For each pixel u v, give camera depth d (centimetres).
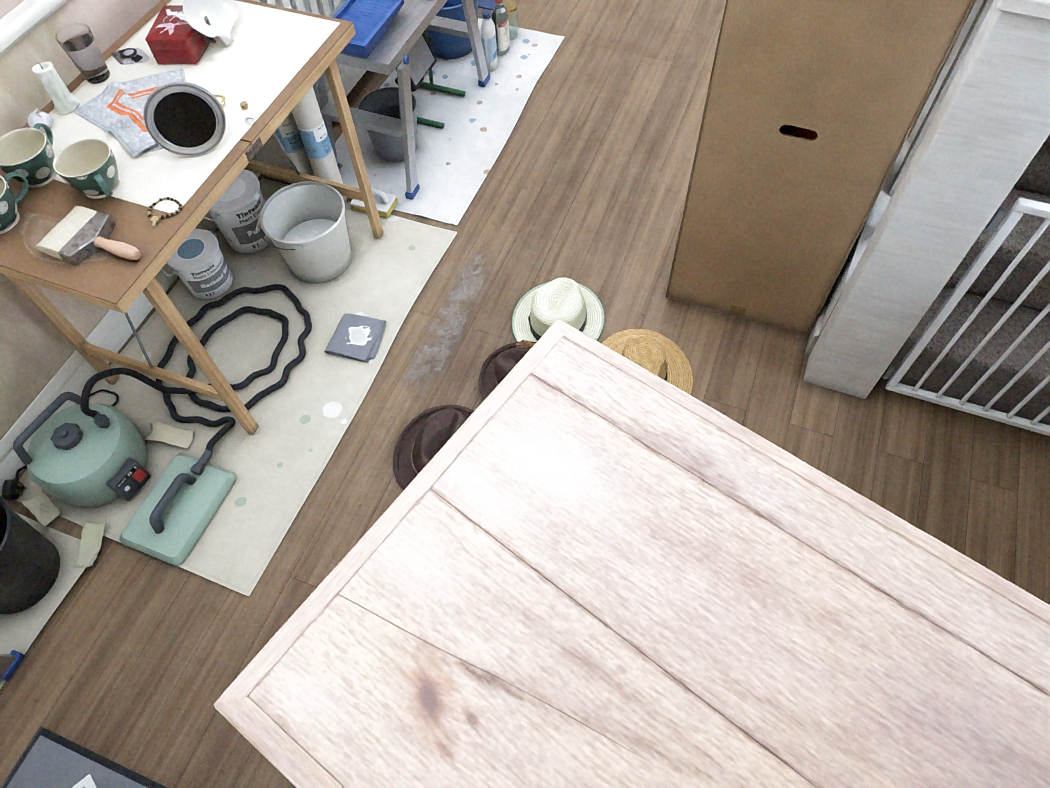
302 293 242.8
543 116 287.7
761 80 167.1
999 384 207.0
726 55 165.3
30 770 169.2
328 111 251.1
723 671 106.2
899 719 102.4
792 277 213.0
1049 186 202.7
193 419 216.2
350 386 223.4
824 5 149.0
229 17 194.2
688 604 111.4
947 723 102.0
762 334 231.5
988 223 157.6
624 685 105.5
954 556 114.5
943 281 172.8
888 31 148.7
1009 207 202.2
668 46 310.1
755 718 102.8
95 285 150.8
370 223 249.1
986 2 149.2
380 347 230.5
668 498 120.4
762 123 175.9
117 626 186.9
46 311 194.4
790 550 115.5
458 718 103.5
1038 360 200.2
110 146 173.2
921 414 215.5
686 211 207.1
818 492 120.6
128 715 175.8
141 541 195.5
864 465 207.3
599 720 103.1
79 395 222.2
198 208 162.9
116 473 197.6
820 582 112.8
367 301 240.6
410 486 122.3
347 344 230.2
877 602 111.0
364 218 260.2
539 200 263.7
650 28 317.0
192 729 174.0
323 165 247.3
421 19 237.7
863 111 164.5
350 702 104.8
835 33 152.7
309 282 244.4
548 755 100.8
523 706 104.2
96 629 186.6
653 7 325.2
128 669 181.4
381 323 233.7
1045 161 197.4
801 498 120.0
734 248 211.8
